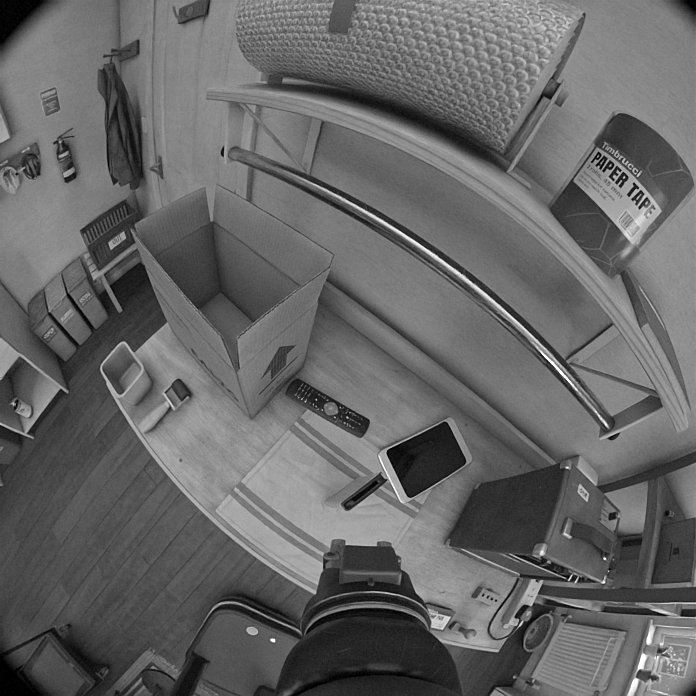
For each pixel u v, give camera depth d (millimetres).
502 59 87
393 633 65
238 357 317
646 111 96
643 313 158
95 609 400
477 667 761
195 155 657
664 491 328
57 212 660
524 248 384
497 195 175
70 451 828
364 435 600
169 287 307
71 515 645
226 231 467
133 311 1415
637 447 413
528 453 646
